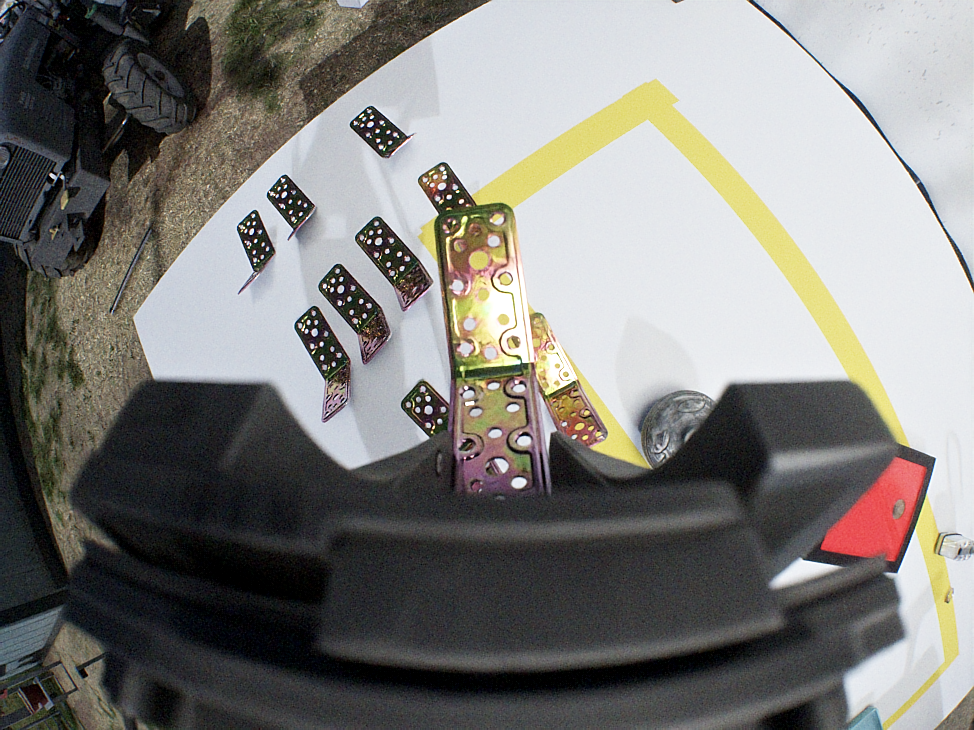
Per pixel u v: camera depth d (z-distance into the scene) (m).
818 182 0.357
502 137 0.403
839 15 0.269
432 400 0.397
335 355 0.411
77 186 0.925
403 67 0.423
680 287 0.374
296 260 0.426
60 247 1.026
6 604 0.947
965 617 0.280
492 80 0.408
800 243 0.359
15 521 1.378
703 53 0.378
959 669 0.265
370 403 0.407
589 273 0.386
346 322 0.414
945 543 0.291
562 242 0.390
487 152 0.404
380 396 0.406
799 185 0.360
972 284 1.023
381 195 0.416
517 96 0.403
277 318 0.425
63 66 0.909
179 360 0.445
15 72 0.505
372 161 0.420
